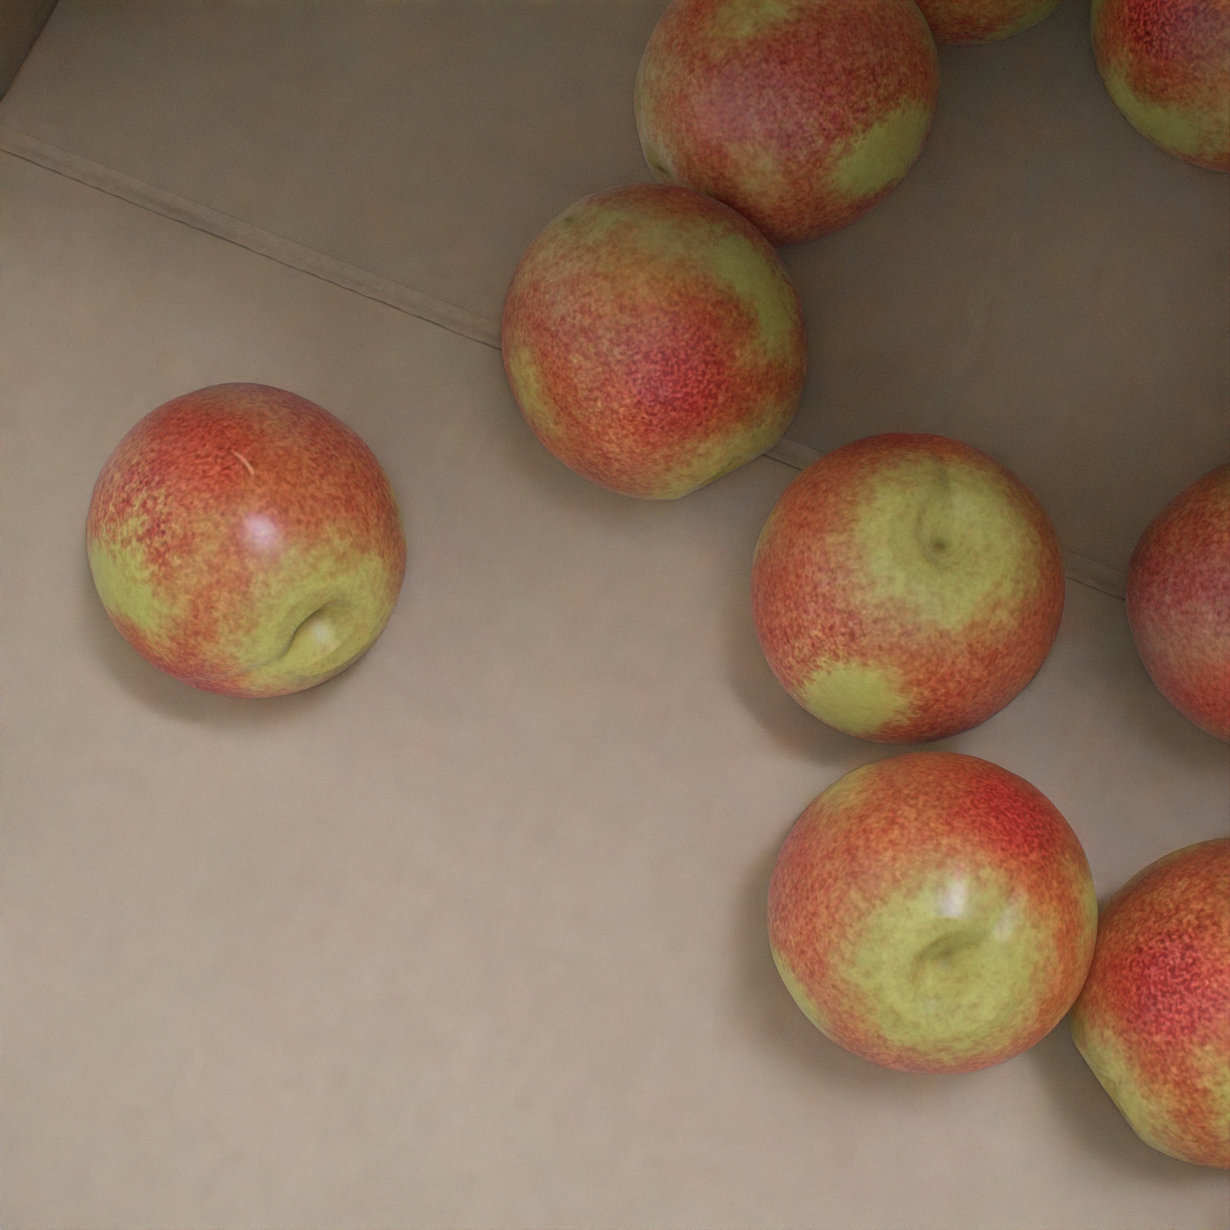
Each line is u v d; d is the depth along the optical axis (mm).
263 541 586
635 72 705
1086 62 707
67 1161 615
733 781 644
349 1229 610
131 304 683
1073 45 709
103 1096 619
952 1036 561
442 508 666
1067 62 707
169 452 596
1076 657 655
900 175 651
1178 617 602
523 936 632
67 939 631
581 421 615
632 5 711
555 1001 627
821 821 579
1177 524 608
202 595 588
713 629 656
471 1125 618
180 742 646
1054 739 648
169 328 681
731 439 621
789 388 625
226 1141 616
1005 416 675
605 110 701
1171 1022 561
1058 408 676
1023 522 589
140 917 633
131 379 676
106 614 657
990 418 675
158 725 648
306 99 702
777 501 616
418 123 700
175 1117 618
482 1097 620
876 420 674
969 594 579
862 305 684
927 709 594
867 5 632
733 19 629
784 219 644
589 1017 626
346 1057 623
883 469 591
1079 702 651
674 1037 625
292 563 588
